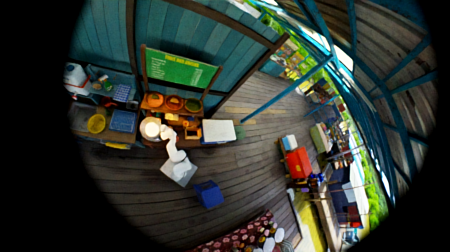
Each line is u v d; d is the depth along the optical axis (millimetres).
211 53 1008
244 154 2332
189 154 1588
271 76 5940
